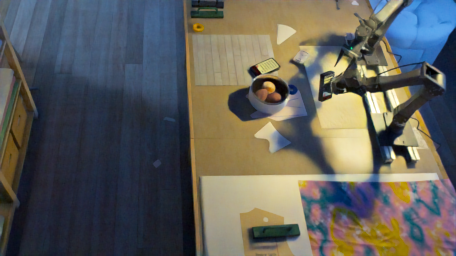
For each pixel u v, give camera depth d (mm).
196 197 1939
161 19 3927
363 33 2095
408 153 2090
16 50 3449
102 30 3810
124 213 2801
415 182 2027
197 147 2097
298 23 2663
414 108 1970
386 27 2305
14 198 2705
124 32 3807
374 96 2284
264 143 2126
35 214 2773
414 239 1859
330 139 2156
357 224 1890
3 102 2562
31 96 3065
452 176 3062
